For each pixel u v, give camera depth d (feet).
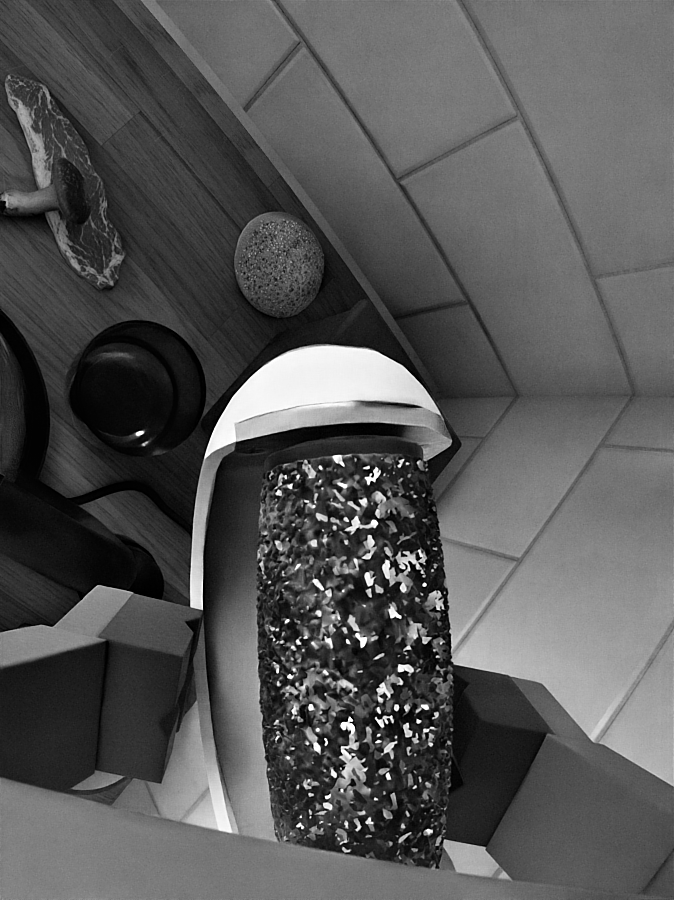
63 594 1.268
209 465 0.195
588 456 1.044
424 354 1.457
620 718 0.724
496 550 1.082
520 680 0.222
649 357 0.942
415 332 1.400
